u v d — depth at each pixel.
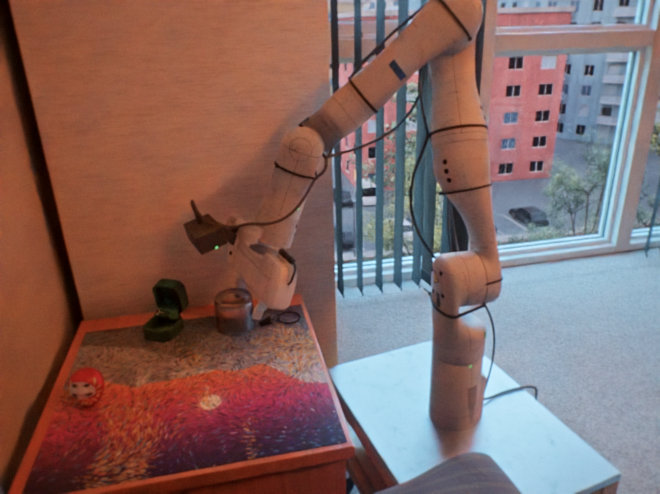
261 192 1.014
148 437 0.700
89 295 1.015
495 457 0.889
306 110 0.975
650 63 2.179
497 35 1.998
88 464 0.658
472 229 0.874
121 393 0.786
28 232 0.878
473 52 0.874
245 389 0.788
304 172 0.858
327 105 0.852
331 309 1.144
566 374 1.665
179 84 0.911
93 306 1.025
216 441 0.690
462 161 0.825
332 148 0.912
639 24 2.144
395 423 0.972
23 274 0.838
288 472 0.676
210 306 1.027
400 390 1.059
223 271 1.057
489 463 0.592
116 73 0.883
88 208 0.954
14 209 0.830
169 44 0.885
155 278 1.031
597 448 1.374
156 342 0.912
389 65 0.821
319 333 1.160
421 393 1.048
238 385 0.797
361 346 1.842
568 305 2.064
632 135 2.313
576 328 1.910
